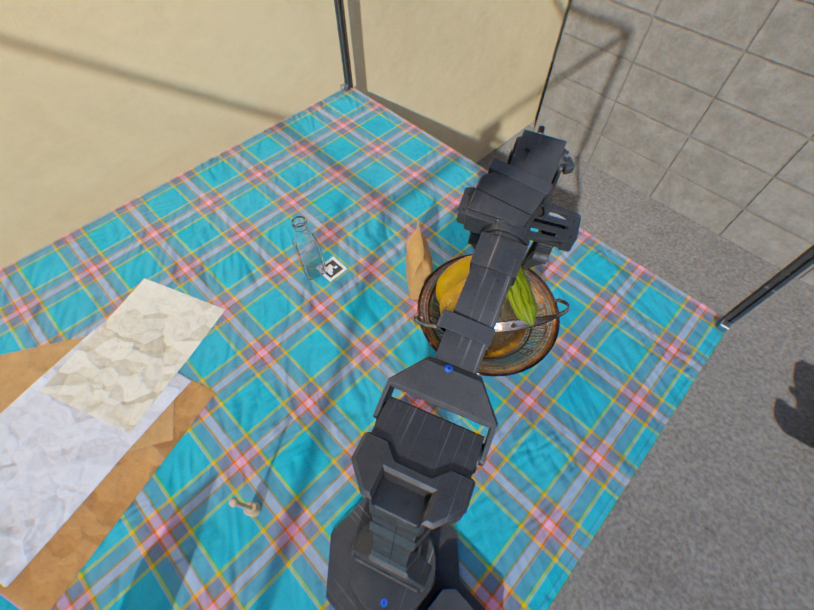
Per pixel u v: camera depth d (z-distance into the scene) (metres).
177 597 0.640
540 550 0.681
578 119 2.394
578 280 0.970
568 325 0.906
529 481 0.736
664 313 0.926
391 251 1.007
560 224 0.523
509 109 2.405
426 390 0.363
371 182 1.133
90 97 0.940
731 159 1.972
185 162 1.192
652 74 1.990
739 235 2.156
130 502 0.707
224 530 0.689
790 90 1.677
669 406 0.813
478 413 0.354
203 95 1.117
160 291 0.934
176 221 1.047
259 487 0.724
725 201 2.104
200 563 0.664
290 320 0.901
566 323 0.908
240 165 1.160
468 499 0.318
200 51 1.048
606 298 0.944
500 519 0.704
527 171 0.410
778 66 1.663
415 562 0.513
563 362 0.859
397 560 0.466
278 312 0.911
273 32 1.152
